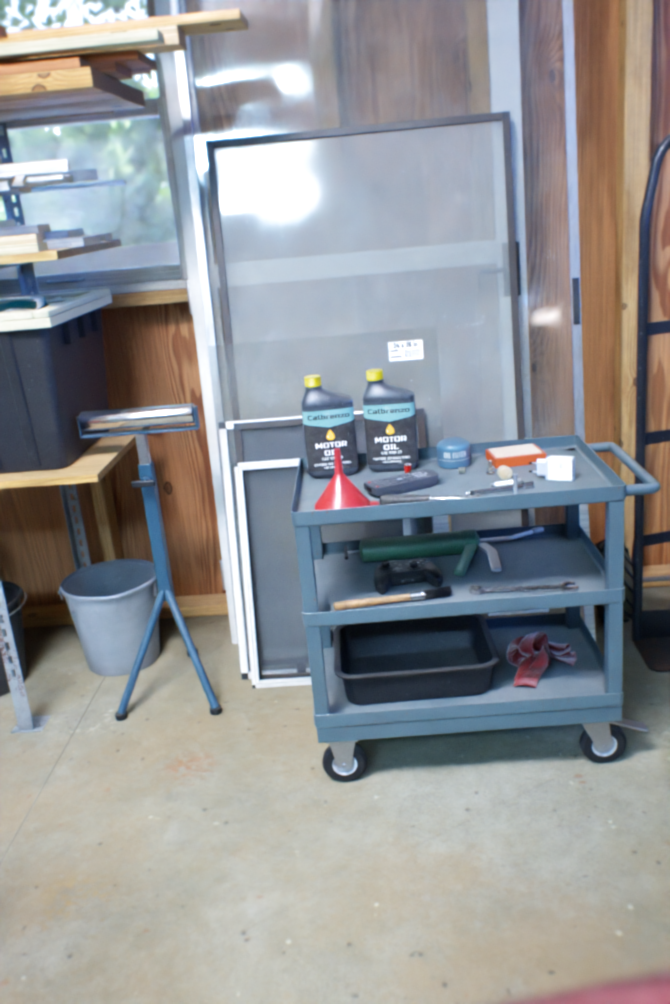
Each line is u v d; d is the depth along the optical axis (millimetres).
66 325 2225
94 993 1560
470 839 1839
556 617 2313
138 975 1588
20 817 2038
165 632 2866
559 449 2163
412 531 2457
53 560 3004
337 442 2076
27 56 1944
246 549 2468
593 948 1556
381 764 2105
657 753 2055
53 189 2443
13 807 2075
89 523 2957
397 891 1721
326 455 2084
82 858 1889
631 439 2711
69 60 1899
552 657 2120
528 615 2312
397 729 1966
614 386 2743
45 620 2977
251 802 2014
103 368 2552
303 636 2519
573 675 2075
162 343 2759
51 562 3007
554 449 2166
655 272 2640
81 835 1960
